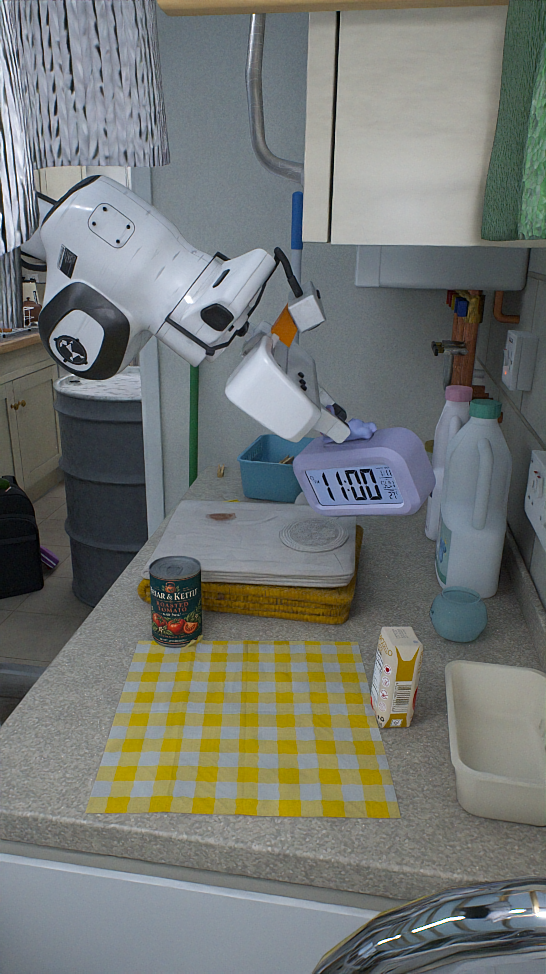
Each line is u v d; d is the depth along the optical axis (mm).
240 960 634
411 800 669
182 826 636
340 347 1811
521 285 1206
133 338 643
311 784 684
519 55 269
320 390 691
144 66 202
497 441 1014
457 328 1496
